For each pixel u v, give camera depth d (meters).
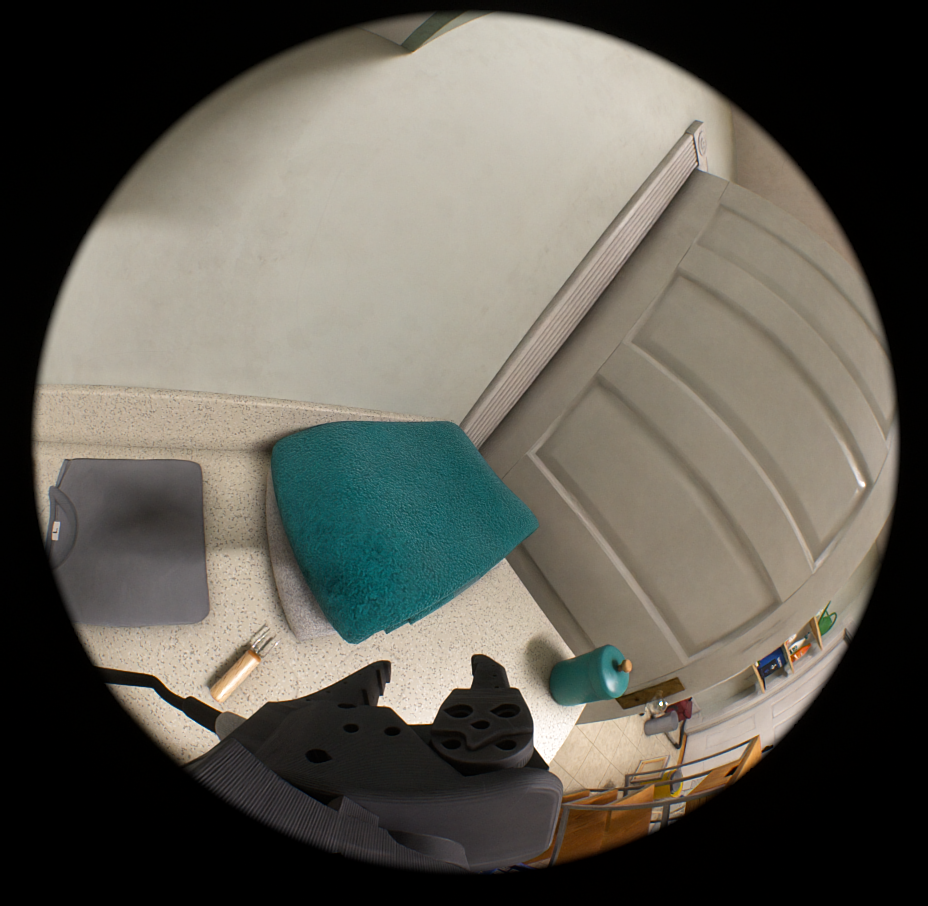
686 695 0.207
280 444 0.218
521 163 0.181
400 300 0.279
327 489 0.200
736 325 0.251
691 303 0.313
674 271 0.323
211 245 0.101
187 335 0.140
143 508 0.109
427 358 0.376
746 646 0.158
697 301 0.303
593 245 0.341
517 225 0.261
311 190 0.124
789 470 0.182
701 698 0.808
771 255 0.138
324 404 0.322
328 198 0.141
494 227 0.252
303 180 0.111
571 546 0.483
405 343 0.333
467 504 0.287
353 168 0.126
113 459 0.089
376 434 0.287
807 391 0.147
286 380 0.265
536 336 0.439
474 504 0.292
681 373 0.349
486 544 0.253
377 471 0.245
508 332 0.423
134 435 0.124
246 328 0.188
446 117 0.107
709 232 0.240
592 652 0.245
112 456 0.093
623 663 0.206
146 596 0.064
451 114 0.105
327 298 0.225
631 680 0.316
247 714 0.067
